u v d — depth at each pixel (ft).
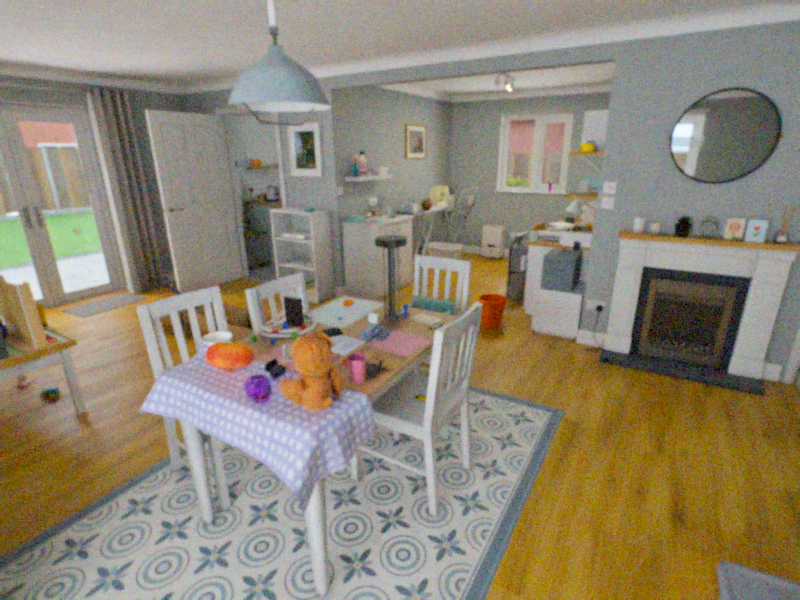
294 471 4.239
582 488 7.082
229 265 18.576
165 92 17.513
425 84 18.091
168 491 7.099
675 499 6.840
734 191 9.740
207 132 16.763
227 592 5.452
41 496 7.028
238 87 4.671
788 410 9.141
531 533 6.257
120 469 7.615
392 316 7.352
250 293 7.372
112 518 6.582
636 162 10.535
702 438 8.281
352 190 16.159
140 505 6.821
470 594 5.397
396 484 7.201
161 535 6.279
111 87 15.855
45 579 5.643
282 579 5.611
